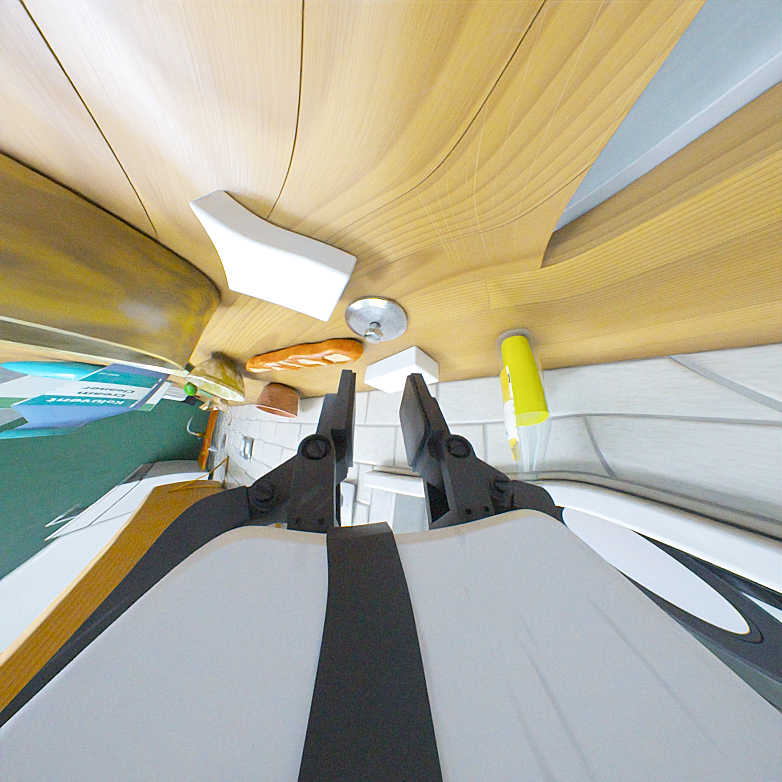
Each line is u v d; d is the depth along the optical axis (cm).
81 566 63.2
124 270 10.0
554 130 6.2
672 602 16.2
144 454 87.4
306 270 10.7
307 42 5.6
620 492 14.3
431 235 10.1
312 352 23.6
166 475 71.3
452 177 6.8
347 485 32.8
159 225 10.3
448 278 13.3
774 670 15.1
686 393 15.4
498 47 5.5
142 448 87.1
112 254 9.9
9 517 74.9
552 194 7.1
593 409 17.3
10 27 7.4
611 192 9.5
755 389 14.8
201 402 113.7
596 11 5.4
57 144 9.1
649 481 14.3
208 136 7.2
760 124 8.1
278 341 25.0
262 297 13.0
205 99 6.7
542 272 10.2
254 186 7.8
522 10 5.3
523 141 6.2
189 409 104.8
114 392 40.2
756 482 13.5
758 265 10.4
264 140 6.8
